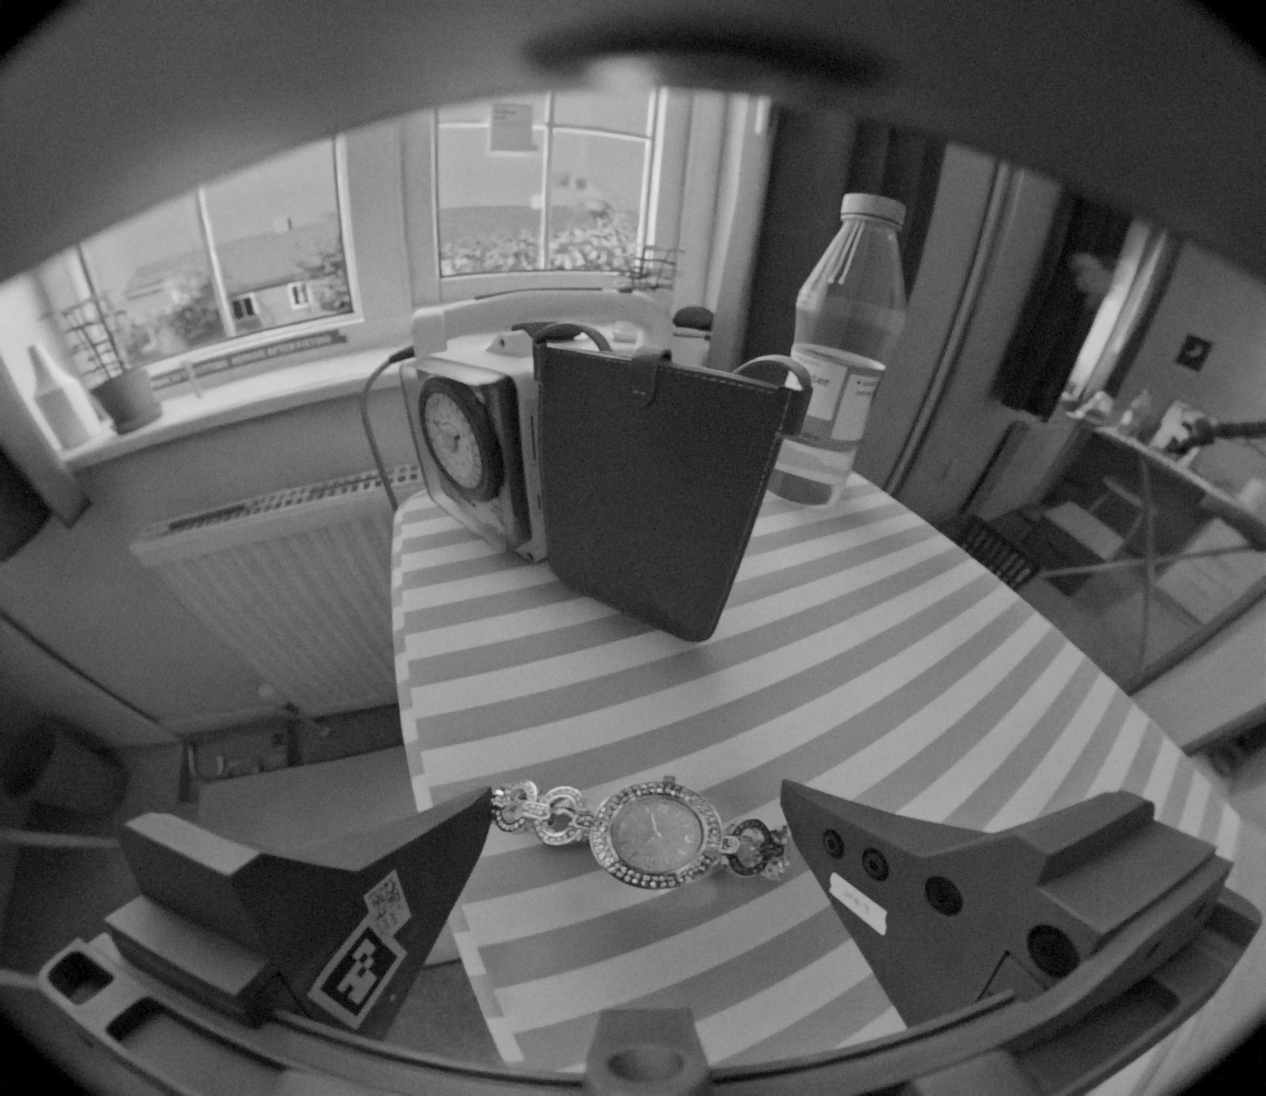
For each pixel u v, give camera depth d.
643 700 0.146
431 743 0.123
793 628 0.178
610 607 0.184
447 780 0.113
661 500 0.129
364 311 0.524
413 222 0.462
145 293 0.325
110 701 0.501
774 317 0.478
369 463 0.534
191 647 0.572
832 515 0.257
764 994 0.060
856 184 0.346
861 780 0.118
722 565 0.135
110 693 0.520
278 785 0.486
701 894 0.087
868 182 0.335
